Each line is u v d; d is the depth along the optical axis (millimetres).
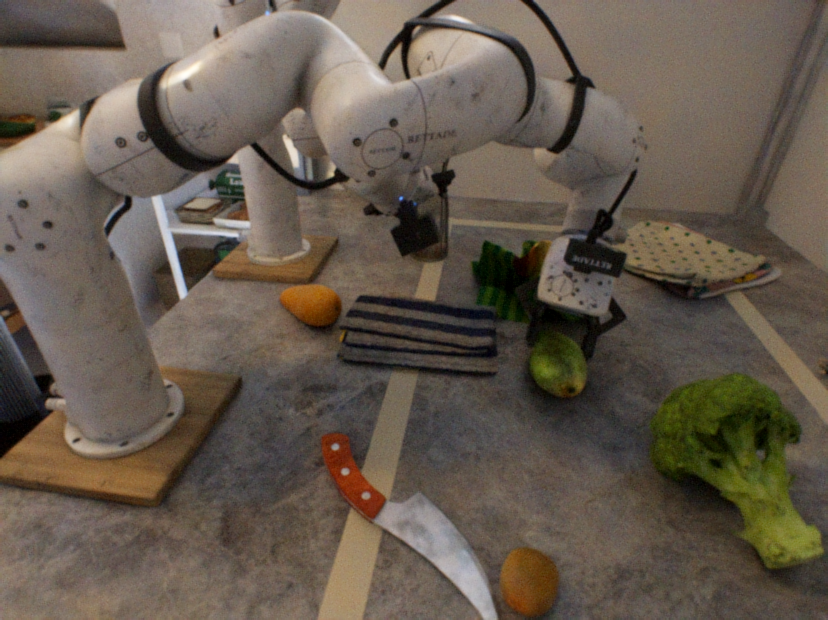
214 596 409
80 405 492
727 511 488
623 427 586
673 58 1082
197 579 421
